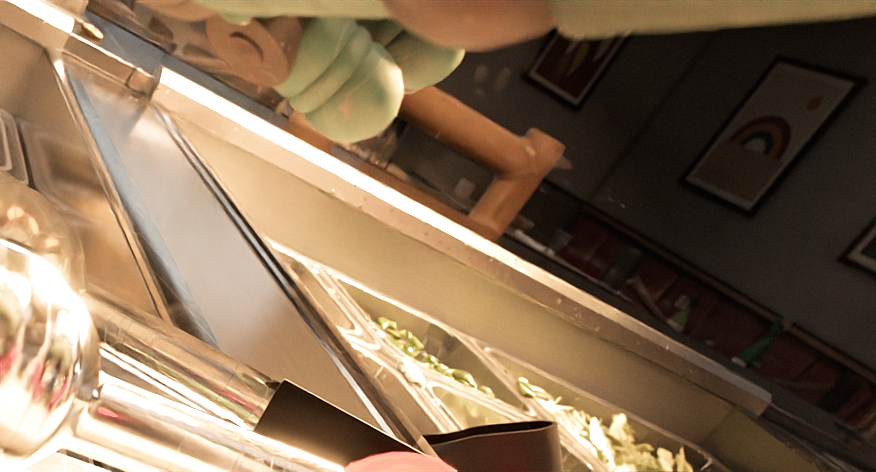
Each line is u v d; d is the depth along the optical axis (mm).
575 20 73
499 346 861
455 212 1032
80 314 155
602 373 894
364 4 84
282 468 174
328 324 380
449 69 144
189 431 166
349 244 785
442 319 837
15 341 146
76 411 156
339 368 344
